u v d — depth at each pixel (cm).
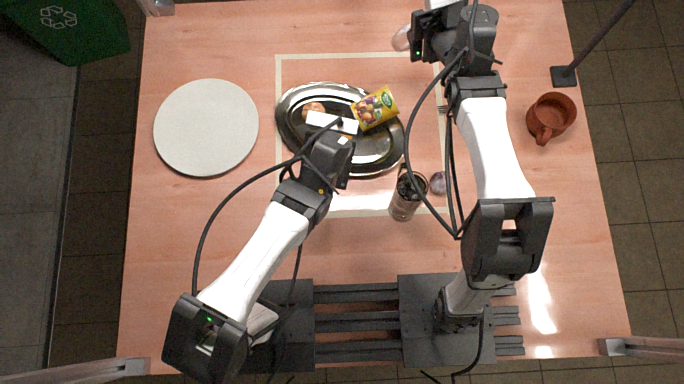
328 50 116.2
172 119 110.4
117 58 222.2
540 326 96.7
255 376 181.1
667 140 205.0
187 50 117.0
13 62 222.6
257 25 118.7
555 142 108.1
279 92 113.1
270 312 77.8
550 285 99.0
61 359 184.1
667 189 198.8
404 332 91.5
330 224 103.7
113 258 195.1
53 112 214.7
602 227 102.3
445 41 72.7
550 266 100.1
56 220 200.2
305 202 63.1
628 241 192.8
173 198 106.1
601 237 101.7
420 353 91.3
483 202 53.3
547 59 114.3
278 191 63.6
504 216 57.9
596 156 203.6
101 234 198.1
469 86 64.9
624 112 209.2
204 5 120.7
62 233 198.4
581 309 97.5
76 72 220.4
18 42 225.7
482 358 90.8
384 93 101.8
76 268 194.2
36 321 188.4
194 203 105.7
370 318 93.9
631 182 199.9
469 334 92.1
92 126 212.4
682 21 221.8
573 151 107.4
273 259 57.5
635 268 189.7
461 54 63.6
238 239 103.1
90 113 214.2
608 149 204.4
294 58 115.7
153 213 105.2
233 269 55.3
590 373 178.9
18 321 188.6
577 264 100.1
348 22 118.4
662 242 192.5
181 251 102.6
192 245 103.0
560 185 105.2
